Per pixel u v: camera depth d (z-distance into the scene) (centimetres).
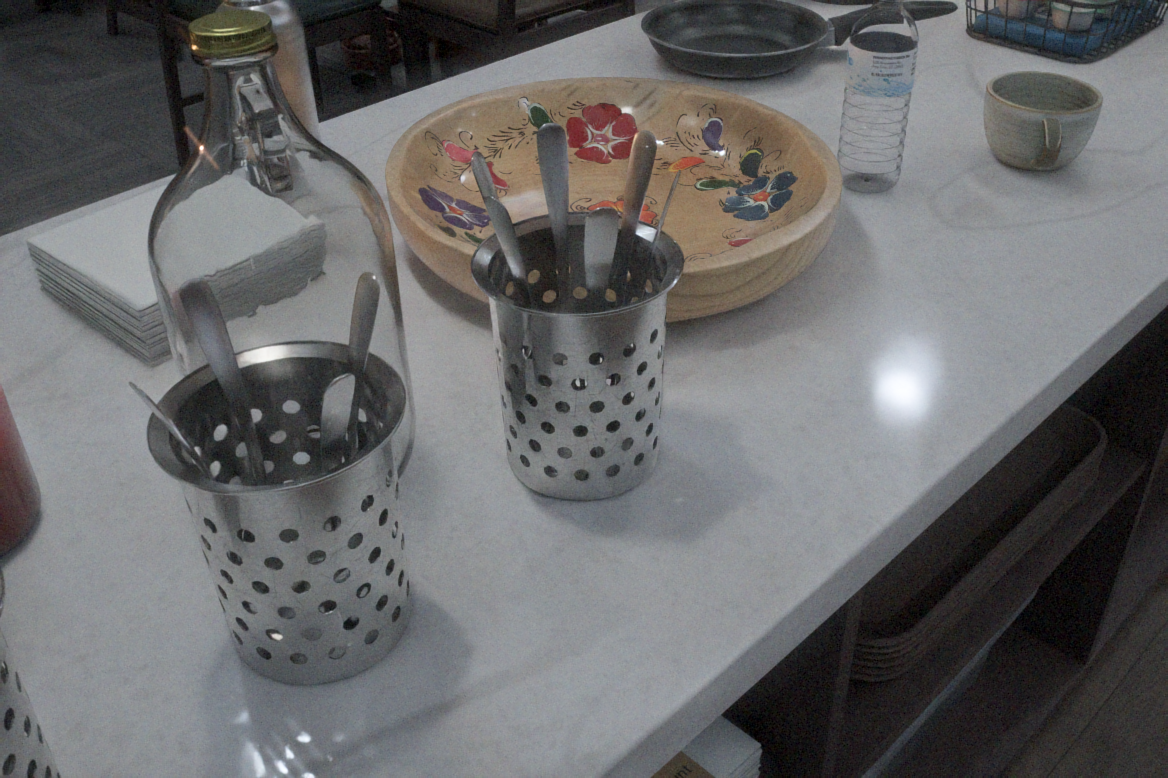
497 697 55.5
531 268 67.8
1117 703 160.2
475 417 74.1
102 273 81.1
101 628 59.6
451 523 65.8
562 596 61.0
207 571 63.0
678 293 76.7
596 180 98.6
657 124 102.9
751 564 62.6
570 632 58.9
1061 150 99.5
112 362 80.2
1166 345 123.4
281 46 91.4
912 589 107.8
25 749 45.4
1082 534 122.0
